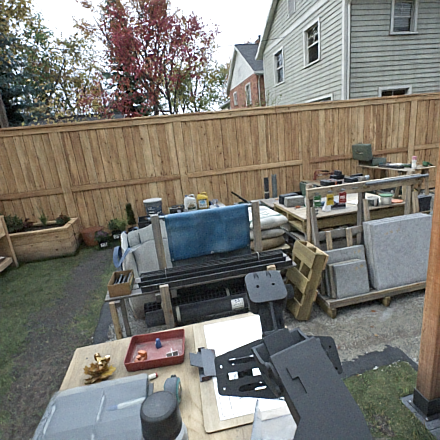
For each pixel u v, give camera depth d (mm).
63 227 4644
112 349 1127
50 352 2482
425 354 1585
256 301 354
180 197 5591
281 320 359
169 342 1129
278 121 5626
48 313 3095
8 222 4691
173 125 5236
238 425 776
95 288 3551
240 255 2672
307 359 251
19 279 4025
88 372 978
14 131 4759
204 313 2396
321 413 225
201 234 2491
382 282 2647
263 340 308
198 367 984
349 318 2542
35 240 4590
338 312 2643
